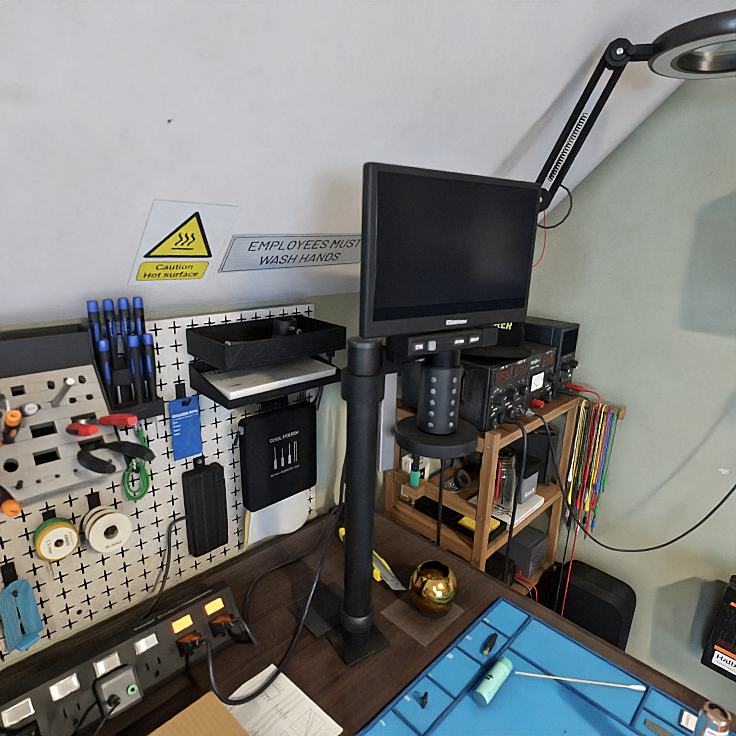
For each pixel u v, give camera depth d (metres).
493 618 0.650
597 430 0.986
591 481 1.014
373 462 0.532
